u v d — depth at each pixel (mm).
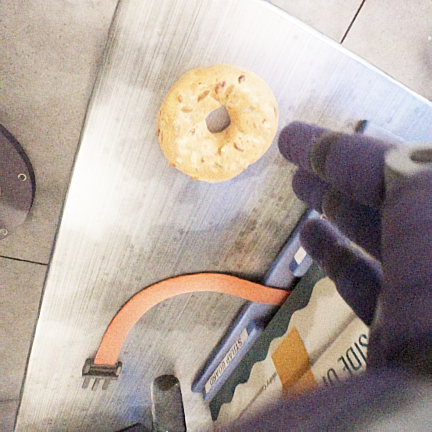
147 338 368
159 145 251
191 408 477
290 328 323
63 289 304
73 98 1021
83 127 232
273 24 222
